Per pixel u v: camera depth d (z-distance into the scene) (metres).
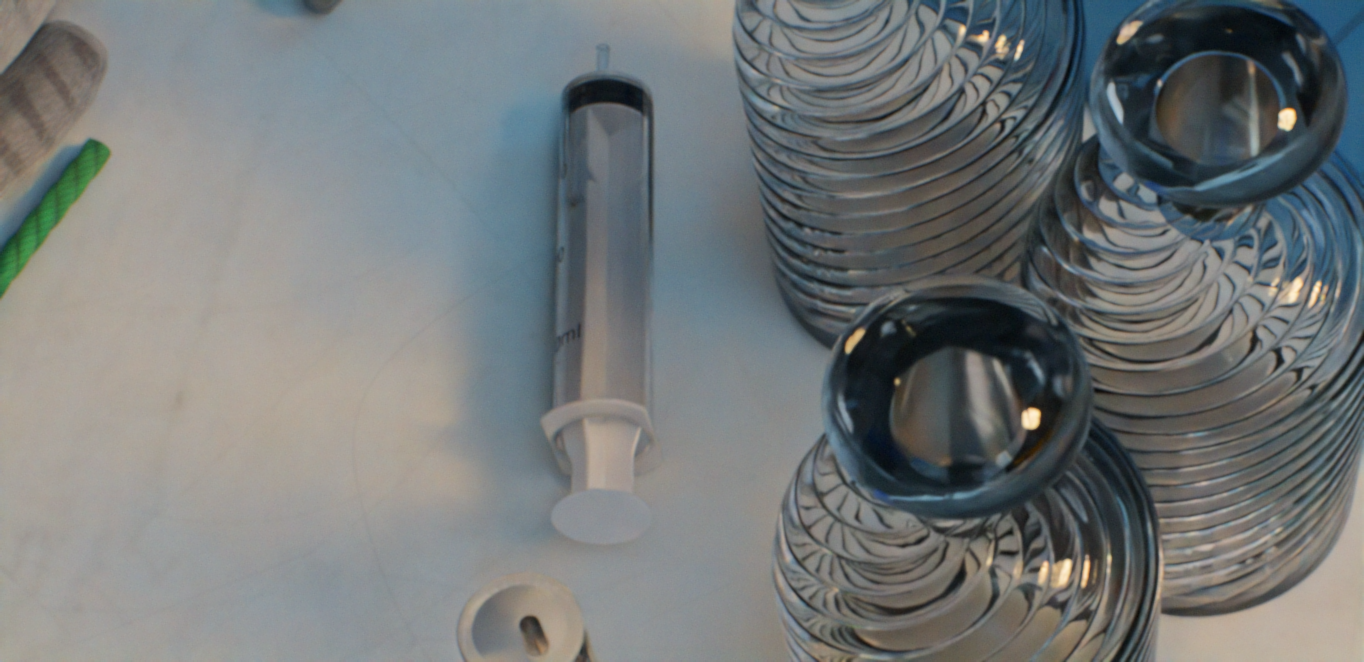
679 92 0.771
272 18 0.787
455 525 0.712
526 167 0.761
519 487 0.716
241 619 0.702
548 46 0.780
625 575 0.704
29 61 0.750
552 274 0.745
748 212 0.753
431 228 0.753
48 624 0.703
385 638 0.698
